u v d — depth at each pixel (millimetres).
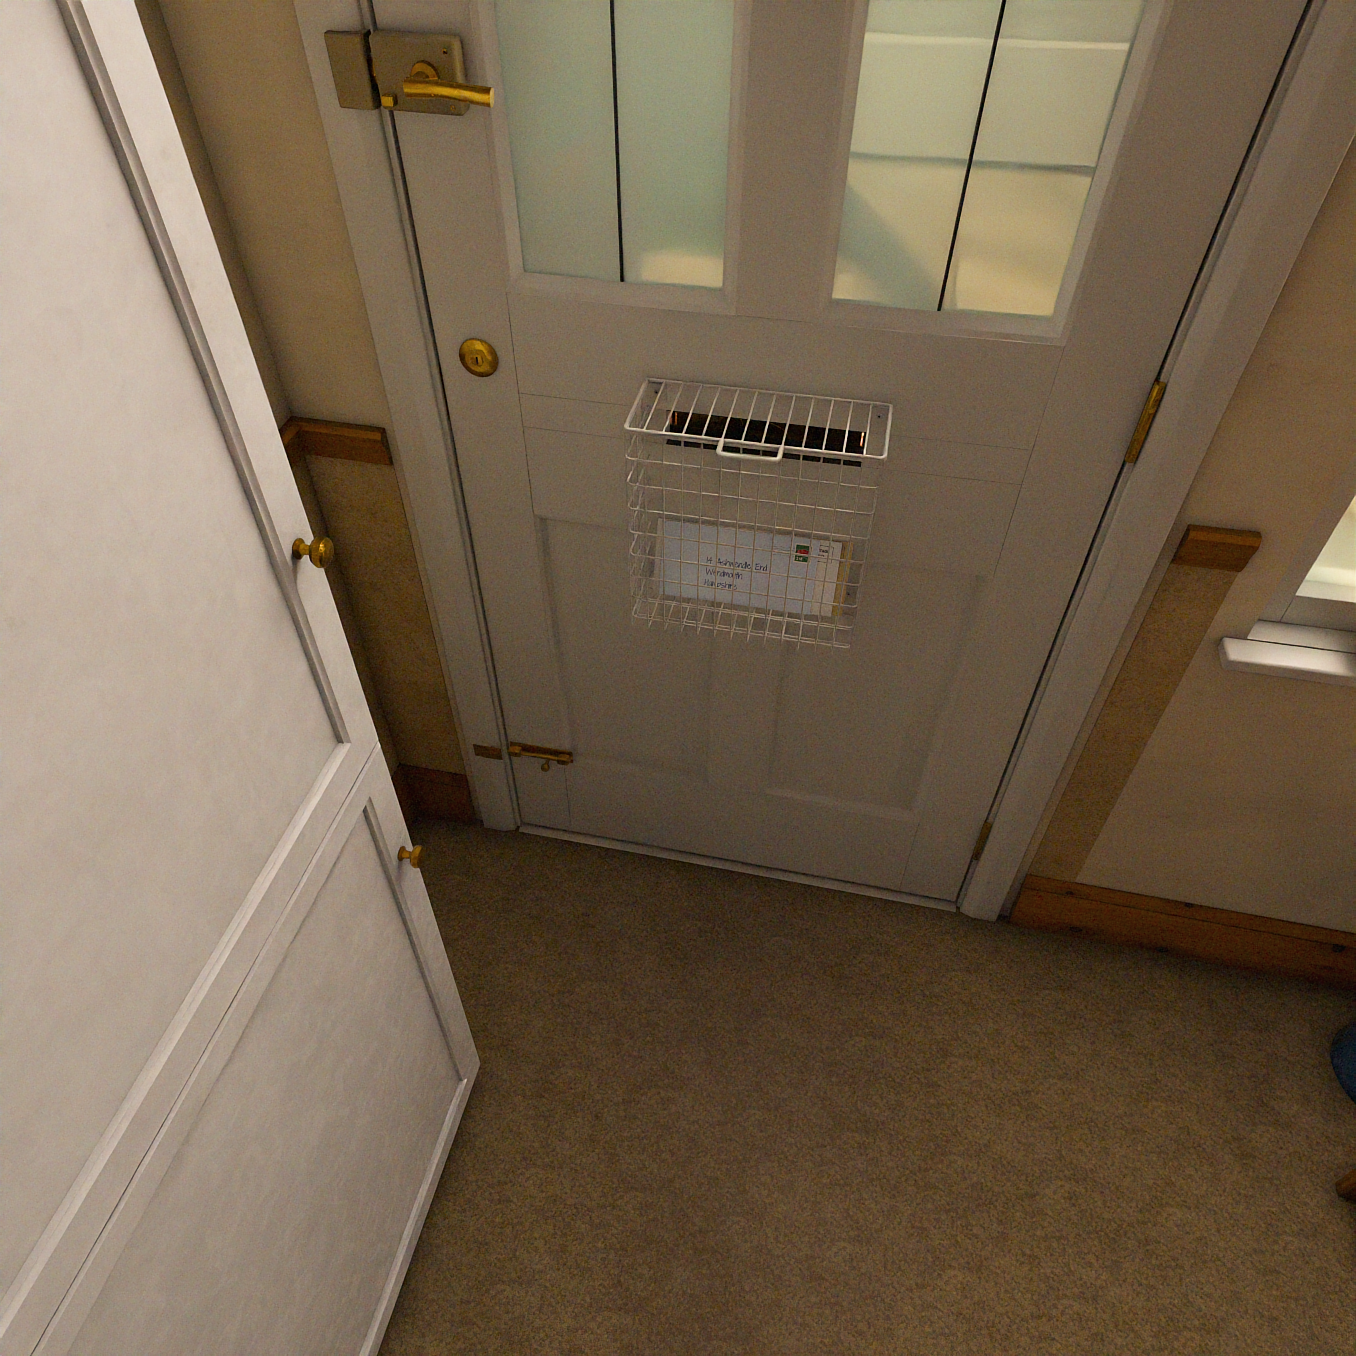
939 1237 1525
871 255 1122
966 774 1656
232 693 801
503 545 1518
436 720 1854
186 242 663
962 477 1270
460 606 1604
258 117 1140
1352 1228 1542
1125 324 1098
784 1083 1683
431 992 1363
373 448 1420
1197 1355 1429
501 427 1367
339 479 1489
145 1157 780
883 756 1674
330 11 1032
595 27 1026
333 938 1049
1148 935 1819
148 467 669
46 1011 657
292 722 898
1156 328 1094
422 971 1320
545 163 1129
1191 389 1112
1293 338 1070
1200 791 1563
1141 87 950
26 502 577
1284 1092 1679
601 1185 1575
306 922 985
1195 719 1463
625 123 1082
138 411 653
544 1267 1498
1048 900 1815
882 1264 1500
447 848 2012
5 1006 622
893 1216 1545
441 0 1022
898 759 1672
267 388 1361
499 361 1295
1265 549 1248
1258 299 1034
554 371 1288
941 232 1090
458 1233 1530
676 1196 1563
